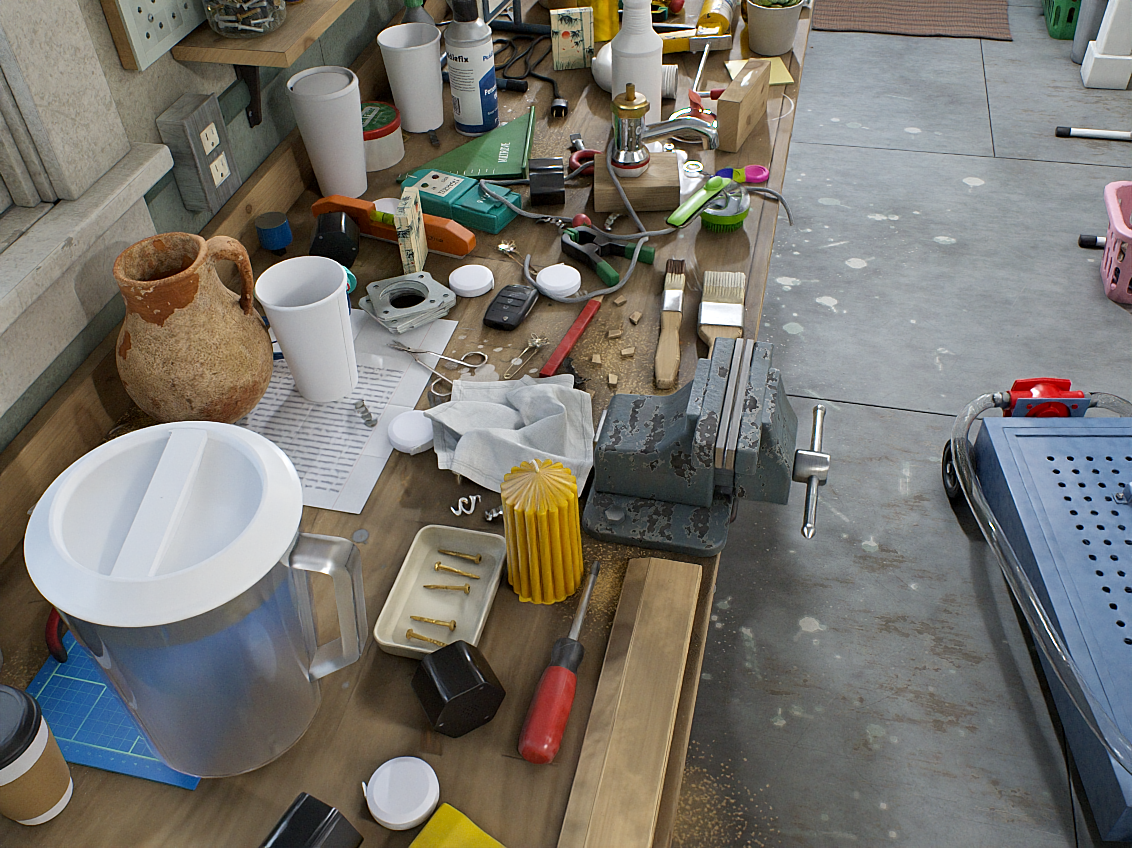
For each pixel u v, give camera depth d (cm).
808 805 165.6
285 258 126.4
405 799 72.8
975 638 187.3
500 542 89.7
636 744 74.9
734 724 176.7
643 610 83.6
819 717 177.0
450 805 72.5
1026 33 376.7
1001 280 266.8
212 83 117.6
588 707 79.1
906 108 338.0
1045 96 340.1
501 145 142.6
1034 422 201.7
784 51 163.1
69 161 93.8
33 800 71.0
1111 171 303.8
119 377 104.9
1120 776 147.8
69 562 58.9
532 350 111.3
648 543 89.6
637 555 89.8
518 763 75.9
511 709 79.2
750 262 121.6
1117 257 250.8
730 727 176.3
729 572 200.8
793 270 273.9
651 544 89.6
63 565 59.0
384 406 105.4
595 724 76.8
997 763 169.5
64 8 90.6
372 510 95.1
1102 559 177.1
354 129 129.7
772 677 183.1
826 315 259.1
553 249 125.4
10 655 84.9
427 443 100.0
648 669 79.5
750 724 176.5
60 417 97.0
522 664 82.2
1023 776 167.6
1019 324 253.2
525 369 109.0
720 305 113.0
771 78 156.3
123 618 57.9
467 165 139.4
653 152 134.7
